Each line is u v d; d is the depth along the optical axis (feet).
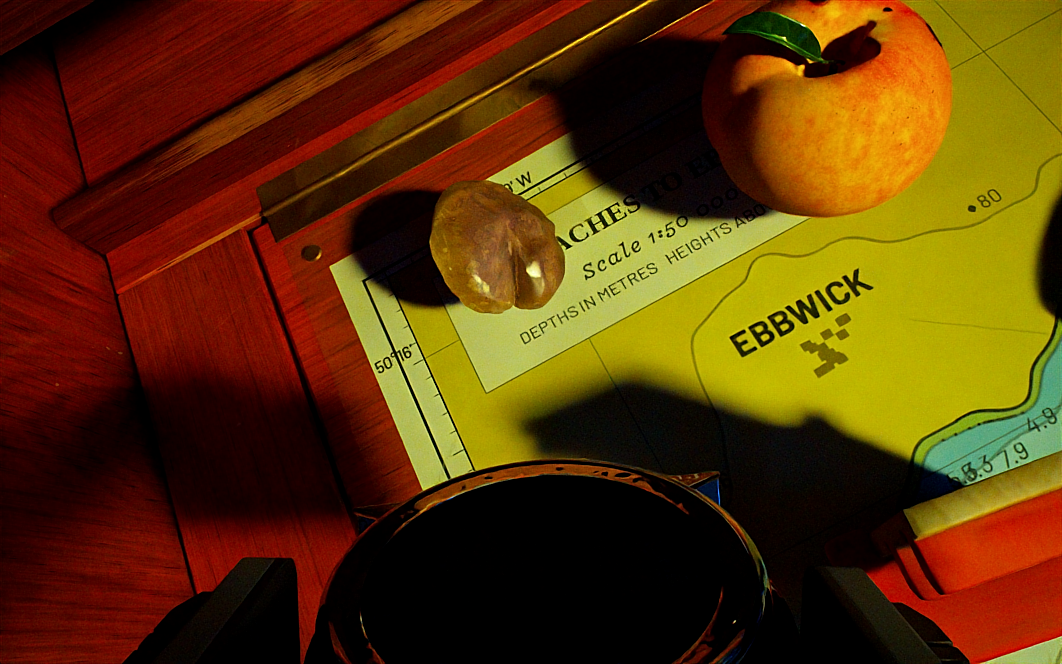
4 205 1.065
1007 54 0.999
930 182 0.968
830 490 0.880
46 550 0.829
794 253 0.978
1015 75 0.988
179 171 1.151
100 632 0.842
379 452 1.018
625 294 1.011
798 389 0.923
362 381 1.057
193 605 0.364
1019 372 0.875
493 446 0.985
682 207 1.033
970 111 0.986
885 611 0.330
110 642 0.849
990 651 0.634
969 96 0.992
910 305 0.926
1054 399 0.858
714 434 0.928
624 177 1.067
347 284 1.112
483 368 1.023
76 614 0.823
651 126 1.083
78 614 0.826
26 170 1.161
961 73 1.005
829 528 0.868
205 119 1.274
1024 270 0.909
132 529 0.979
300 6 1.307
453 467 0.988
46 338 1.008
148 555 0.983
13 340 0.946
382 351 1.065
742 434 0.921
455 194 0.946
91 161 1.301
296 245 1.154
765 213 1.004
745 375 0.943
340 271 1.122
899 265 0.944
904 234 0.955
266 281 1.163
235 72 1.293
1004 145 0.962
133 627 0.893
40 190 1.170
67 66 1.389
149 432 1.121
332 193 1.167
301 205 1.172
